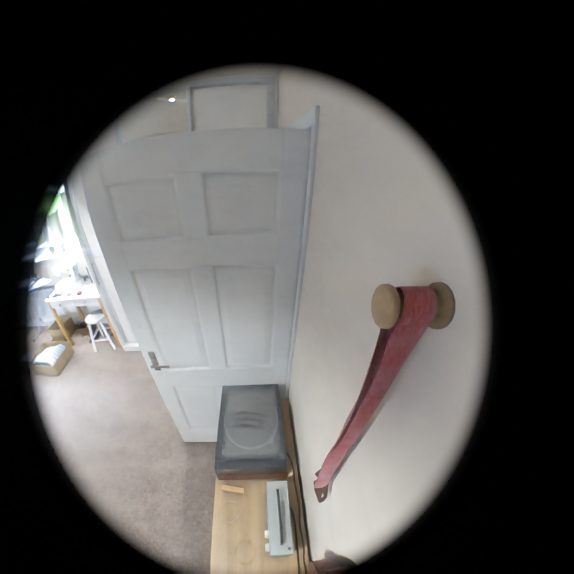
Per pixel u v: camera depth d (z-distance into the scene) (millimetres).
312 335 778
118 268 895
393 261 308
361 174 380
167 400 1473
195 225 815
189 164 690
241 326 1120
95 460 1669
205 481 1622
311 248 759
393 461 306
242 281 969
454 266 197
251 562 724
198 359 1250
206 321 1087
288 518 738
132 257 871
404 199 269
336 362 555
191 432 1753
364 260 396
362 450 410
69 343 2582
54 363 2291
